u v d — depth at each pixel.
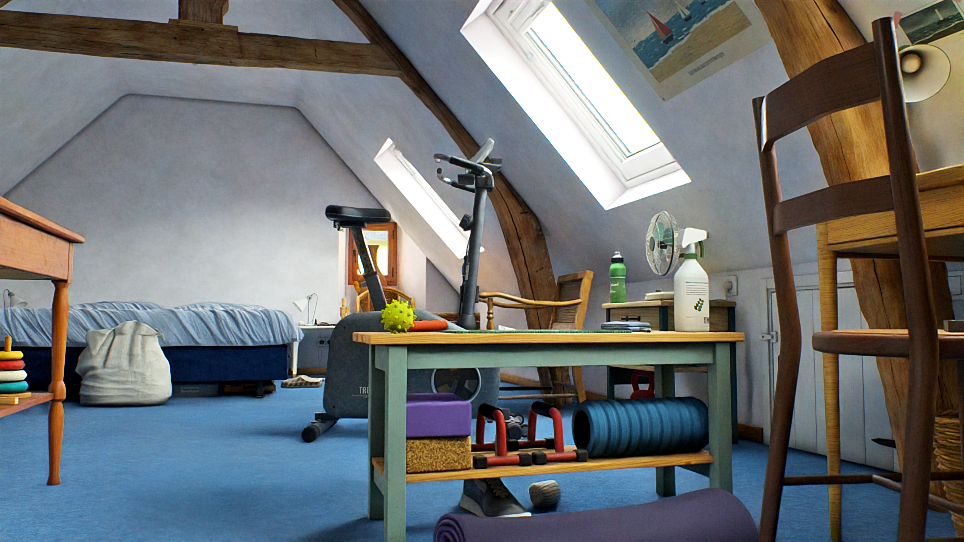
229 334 4.384
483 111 3.708
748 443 2.770
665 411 1.718
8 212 1.548
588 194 3.474
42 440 2.812
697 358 1.702
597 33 2.555
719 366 1.706
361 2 3.900
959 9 1.546
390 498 1.457
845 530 1.597
